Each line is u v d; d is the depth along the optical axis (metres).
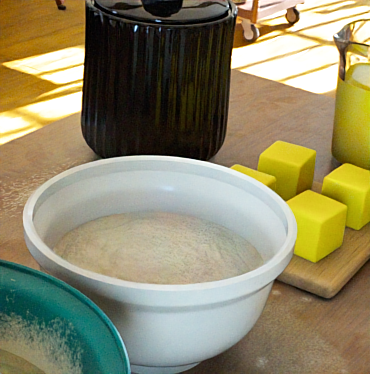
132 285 0.401
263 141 0.732
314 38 4.113
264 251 0.481
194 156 0.659
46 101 3.269
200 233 0.496
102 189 0.508
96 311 0.378
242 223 0.501
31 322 0.396
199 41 0.618
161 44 0.611
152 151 0.646
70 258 0.469
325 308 0.530
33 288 0.397
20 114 3.152
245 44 3.976
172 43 0.611
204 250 0.481
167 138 0.642
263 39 4.053
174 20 0.610
